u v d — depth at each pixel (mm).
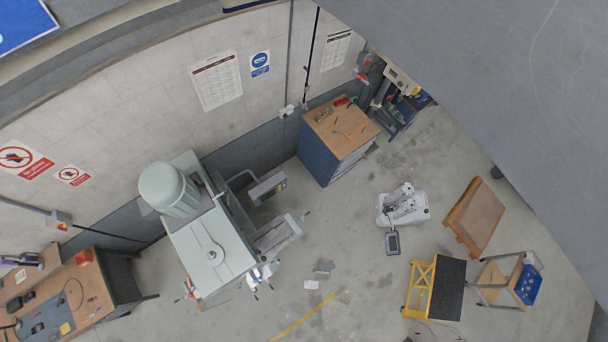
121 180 1245
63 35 526
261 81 1546
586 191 183
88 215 1193
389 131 3400
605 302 182
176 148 1445
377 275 2517
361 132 2275
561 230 226
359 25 373
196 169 1064
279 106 1954
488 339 2152
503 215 3191
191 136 1471
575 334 2155
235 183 2563
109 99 836
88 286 1229
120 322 1696
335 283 2411
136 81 887
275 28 1244
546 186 229
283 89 1797
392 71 2210
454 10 233
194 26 924
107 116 884
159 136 1251
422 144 3638
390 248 2376
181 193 788
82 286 1212
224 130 1687
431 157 3536
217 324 1962
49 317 998
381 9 319
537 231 3122
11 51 366
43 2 391
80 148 863
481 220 2874
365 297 2365
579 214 197
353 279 2461
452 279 2003
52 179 817
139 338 1670
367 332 2150
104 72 734
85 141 864
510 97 230
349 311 2260
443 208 3104
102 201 1224
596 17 117
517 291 1767
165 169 754
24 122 562
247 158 2297
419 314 2220
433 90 325
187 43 945
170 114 1195
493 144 279
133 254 1995
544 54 173
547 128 204
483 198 3071
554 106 187
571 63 154
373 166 3280
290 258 2487
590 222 186
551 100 188
